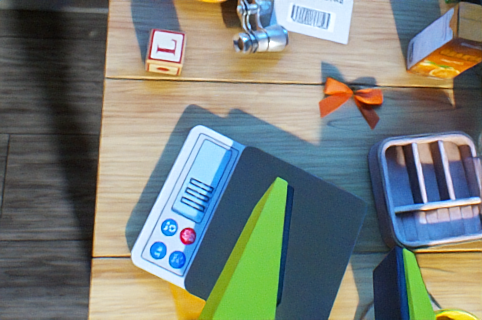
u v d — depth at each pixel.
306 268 0.584
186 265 0.576
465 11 0.590
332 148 0.648
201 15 0.672
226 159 0.616
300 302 0.573
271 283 0.116
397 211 0.610
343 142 0.653
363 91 0.668
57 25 1.394
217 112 0.641
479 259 0.636
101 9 1.397
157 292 0.577
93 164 1.311
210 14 0.674
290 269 0.581
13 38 1.368
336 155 0.647
